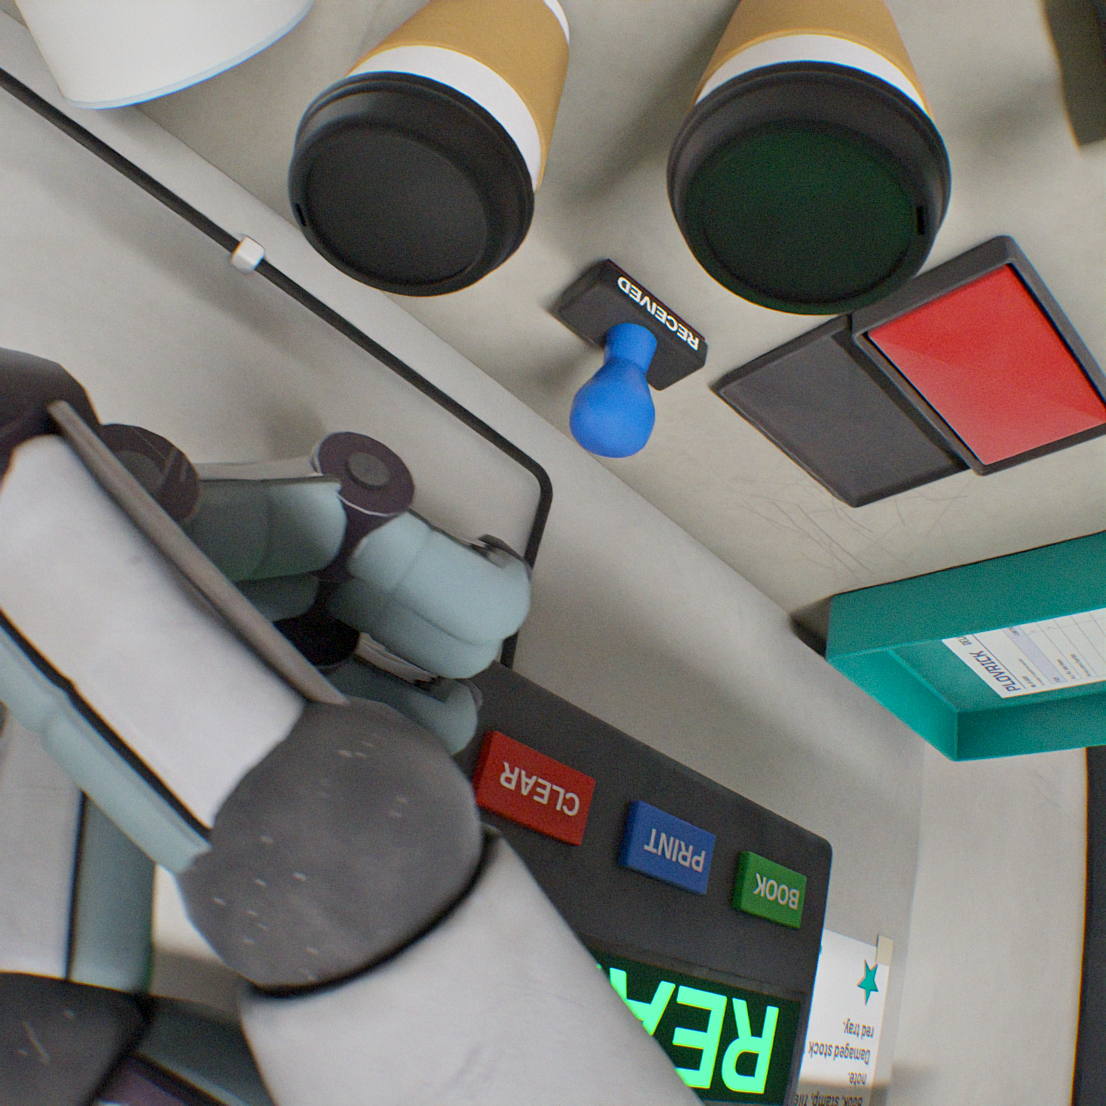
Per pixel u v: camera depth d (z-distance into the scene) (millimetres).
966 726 605
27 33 285
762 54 171
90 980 52
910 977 610
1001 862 780
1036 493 392
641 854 312
